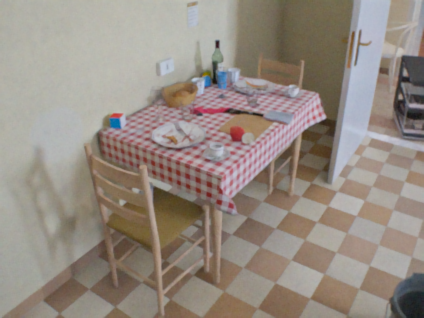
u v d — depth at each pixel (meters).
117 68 1.986
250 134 1.790
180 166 1.724
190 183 1.734
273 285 2.059
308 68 3.547
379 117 3.846
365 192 2.762
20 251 1.786
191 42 2.437
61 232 1.975
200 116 2.099
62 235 1.986
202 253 2.275
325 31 3.307
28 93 1.602
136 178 1.509
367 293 1.987
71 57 1.732
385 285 2.028
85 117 1.902
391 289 2.002
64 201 1.937
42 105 1.677
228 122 2.032
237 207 2.643
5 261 1.727
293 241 2.347
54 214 1.904
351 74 2.428
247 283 2.074
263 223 2.499
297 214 2.568
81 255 2.145
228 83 2.543
